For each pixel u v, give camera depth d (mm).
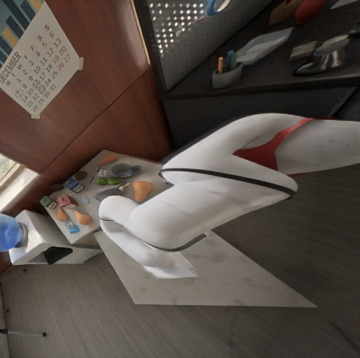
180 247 212
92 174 848
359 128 147
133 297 506
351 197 616
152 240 221
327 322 543
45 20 456
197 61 685
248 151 197
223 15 539
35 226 855
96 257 1240
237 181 177
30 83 560
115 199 337
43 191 1033
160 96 714
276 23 517
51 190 1050
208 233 452
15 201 1024
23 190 938
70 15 465
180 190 212
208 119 679
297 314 586
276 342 590
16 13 429
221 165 186
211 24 548
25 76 541
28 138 719
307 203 679
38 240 757
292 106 463
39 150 786
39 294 1468
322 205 652
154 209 215
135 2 457
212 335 696
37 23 455
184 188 210
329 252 597
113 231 438
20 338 1394
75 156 887
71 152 857
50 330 1233
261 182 168
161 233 200
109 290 1068
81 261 1213
